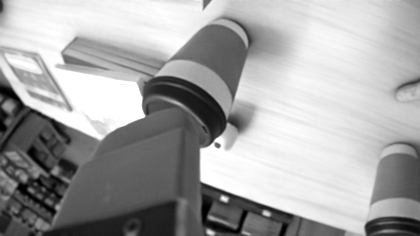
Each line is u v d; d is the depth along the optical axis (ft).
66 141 10.466
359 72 0.745
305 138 1.070
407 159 0.816
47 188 14.012
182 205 0.171
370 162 1.031
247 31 0.789
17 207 12.758
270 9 0.704
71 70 1.031
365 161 1.039
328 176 1.219
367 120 0.872
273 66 0.856
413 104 0.742
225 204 5.838
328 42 0.714
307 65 0.802
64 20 1.032
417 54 0.619
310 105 0.924
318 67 0.792
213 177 1.675
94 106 1.177
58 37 1.142
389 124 0.844
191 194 0.202
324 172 1.206
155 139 0.257
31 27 1.157
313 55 0.766
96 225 0.177
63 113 1.841
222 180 1.662
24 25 1.165
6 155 8.302
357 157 1.039
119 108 1.099
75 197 0.221
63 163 15.005
